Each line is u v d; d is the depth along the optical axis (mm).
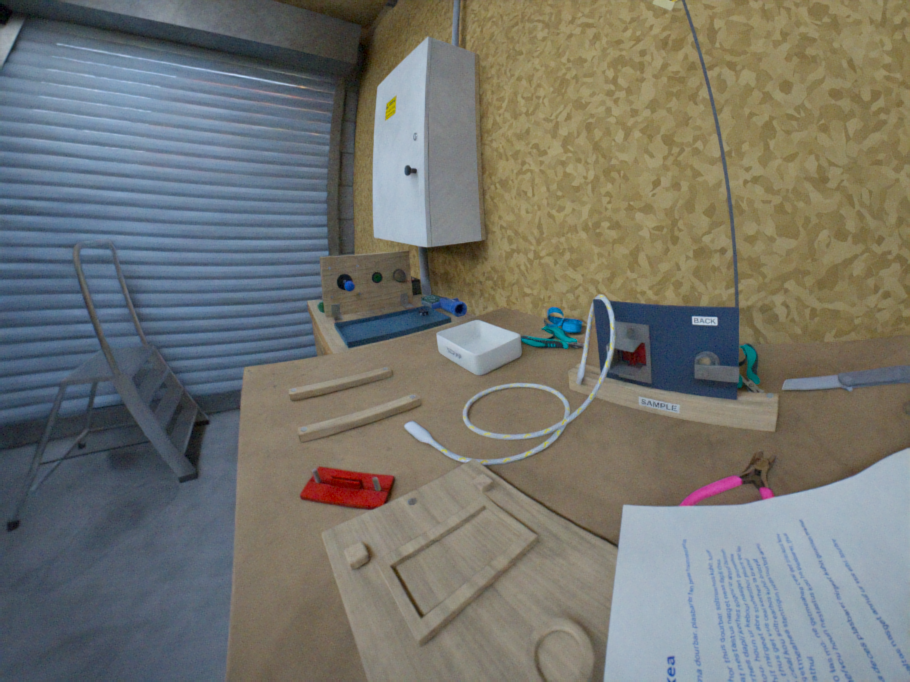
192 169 1025
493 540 104
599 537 108
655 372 271
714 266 416
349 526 96
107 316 506
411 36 1347
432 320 657
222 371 859
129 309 550
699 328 247
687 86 483
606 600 60
